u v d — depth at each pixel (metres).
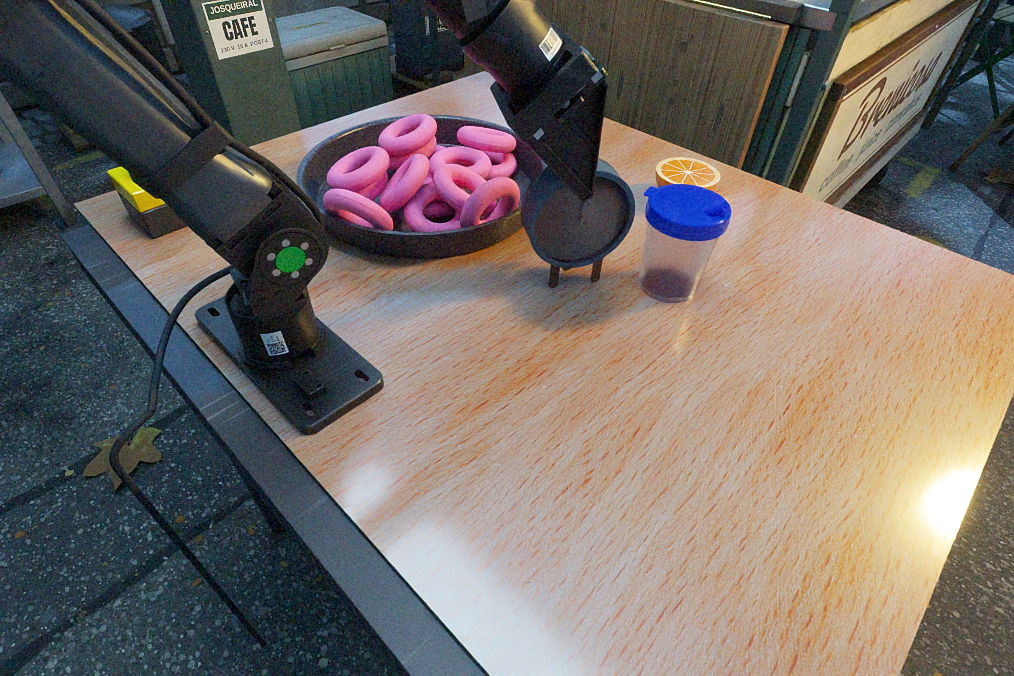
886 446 0.431
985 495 1.283
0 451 1.291
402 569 0.352
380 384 0.452
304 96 2.258
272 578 1.102
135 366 1.490
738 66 0.853
